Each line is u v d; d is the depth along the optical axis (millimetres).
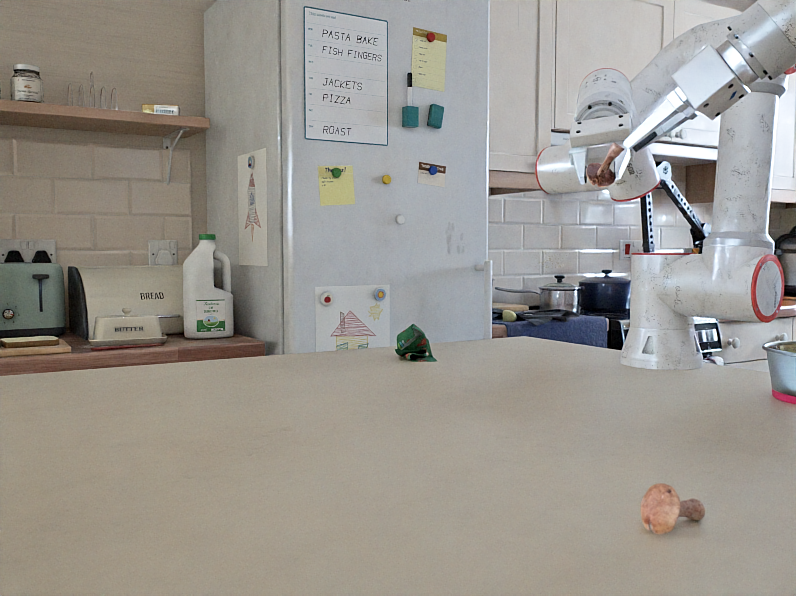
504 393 1169
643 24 2896
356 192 1906
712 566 532
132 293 1997
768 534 592
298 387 1221
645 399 1122
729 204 1319
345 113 1875
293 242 1827
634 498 677
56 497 681
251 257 2040
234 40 2092
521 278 3054
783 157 3401
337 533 594
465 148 2071
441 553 555
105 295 1960
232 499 675
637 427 946
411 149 1982
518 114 2607
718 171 1348
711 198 3421
